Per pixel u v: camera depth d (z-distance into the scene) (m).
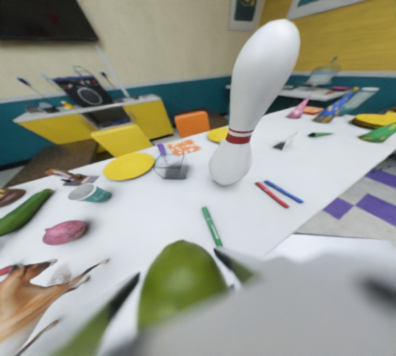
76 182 0.411
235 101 0.133
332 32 1.181
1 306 0.127
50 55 1.041
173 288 0.053
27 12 0.830
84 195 0.339
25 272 0.147
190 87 1.835
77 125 1.272
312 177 0.393
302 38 1.357
